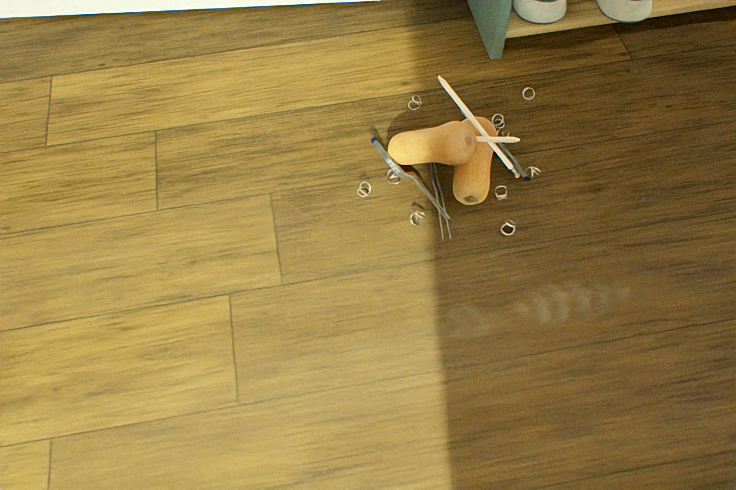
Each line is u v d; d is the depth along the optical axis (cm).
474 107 105.7
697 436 78.1
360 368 83.5
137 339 86.3
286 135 103.7
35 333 87.1
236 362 84.3
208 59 112.9
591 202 95.7
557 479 76.0
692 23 114.4
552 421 79.4
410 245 92.7
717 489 75.0
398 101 106.8
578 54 111.2
